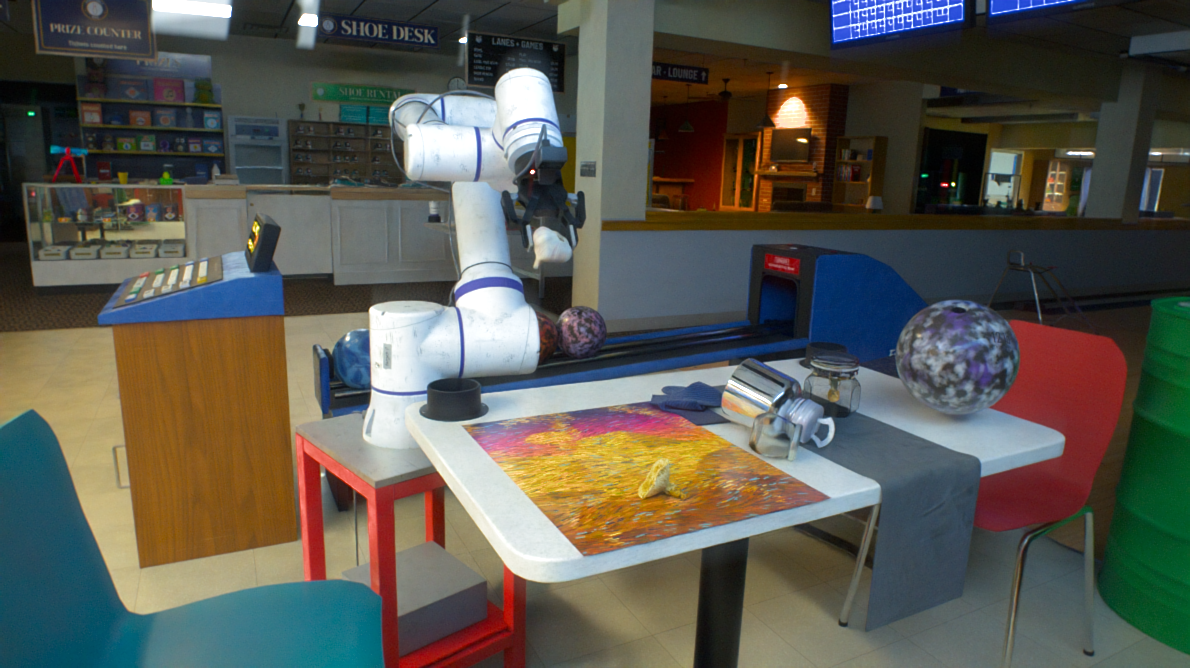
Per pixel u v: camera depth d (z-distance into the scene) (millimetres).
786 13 6031
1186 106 9209
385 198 7279
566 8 5584
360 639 1159
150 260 6459
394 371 1520
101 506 2493
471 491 1032
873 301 3466
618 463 1148
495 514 966
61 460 1086
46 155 12510
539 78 1257
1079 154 17926
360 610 1228
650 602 2072
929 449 1256
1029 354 1976
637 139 5335
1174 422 1902
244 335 2133
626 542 903
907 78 7411
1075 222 8050
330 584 1278
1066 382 1897
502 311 1603
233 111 9429
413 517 2520
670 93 14526
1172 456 1907
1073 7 3319
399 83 10320
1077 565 2343
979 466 1208
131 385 2021
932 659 1856
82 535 1105
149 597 1988
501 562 2254
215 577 2102
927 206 13407
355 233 7233
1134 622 2008
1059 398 1908
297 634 1160
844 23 4518
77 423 3255
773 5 5956
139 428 2051
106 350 4499
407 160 1293
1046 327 1944
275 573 2138
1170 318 1926
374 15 7811
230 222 6695
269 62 9508
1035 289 5585
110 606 1125
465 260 1683
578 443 1226
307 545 1681
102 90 8553
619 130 5253
